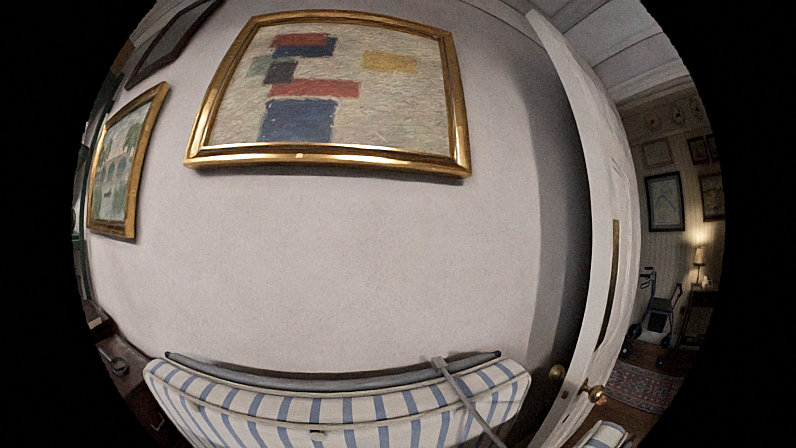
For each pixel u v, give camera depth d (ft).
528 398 1.421
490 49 1.467
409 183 1.131
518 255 1.345
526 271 1.368
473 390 0.668
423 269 1.128
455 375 0.796
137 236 0.571
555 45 0.843
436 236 1.160
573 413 0.833
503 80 1.455
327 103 0.967
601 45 1.297
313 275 0.963
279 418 0.429
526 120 1.487
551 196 1.512
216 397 0.376
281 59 0.884
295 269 0.938
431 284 1.138
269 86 0.869
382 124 1.048
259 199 0.900
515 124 1.431
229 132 0.803
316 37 0.947
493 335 1.259
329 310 0.973
